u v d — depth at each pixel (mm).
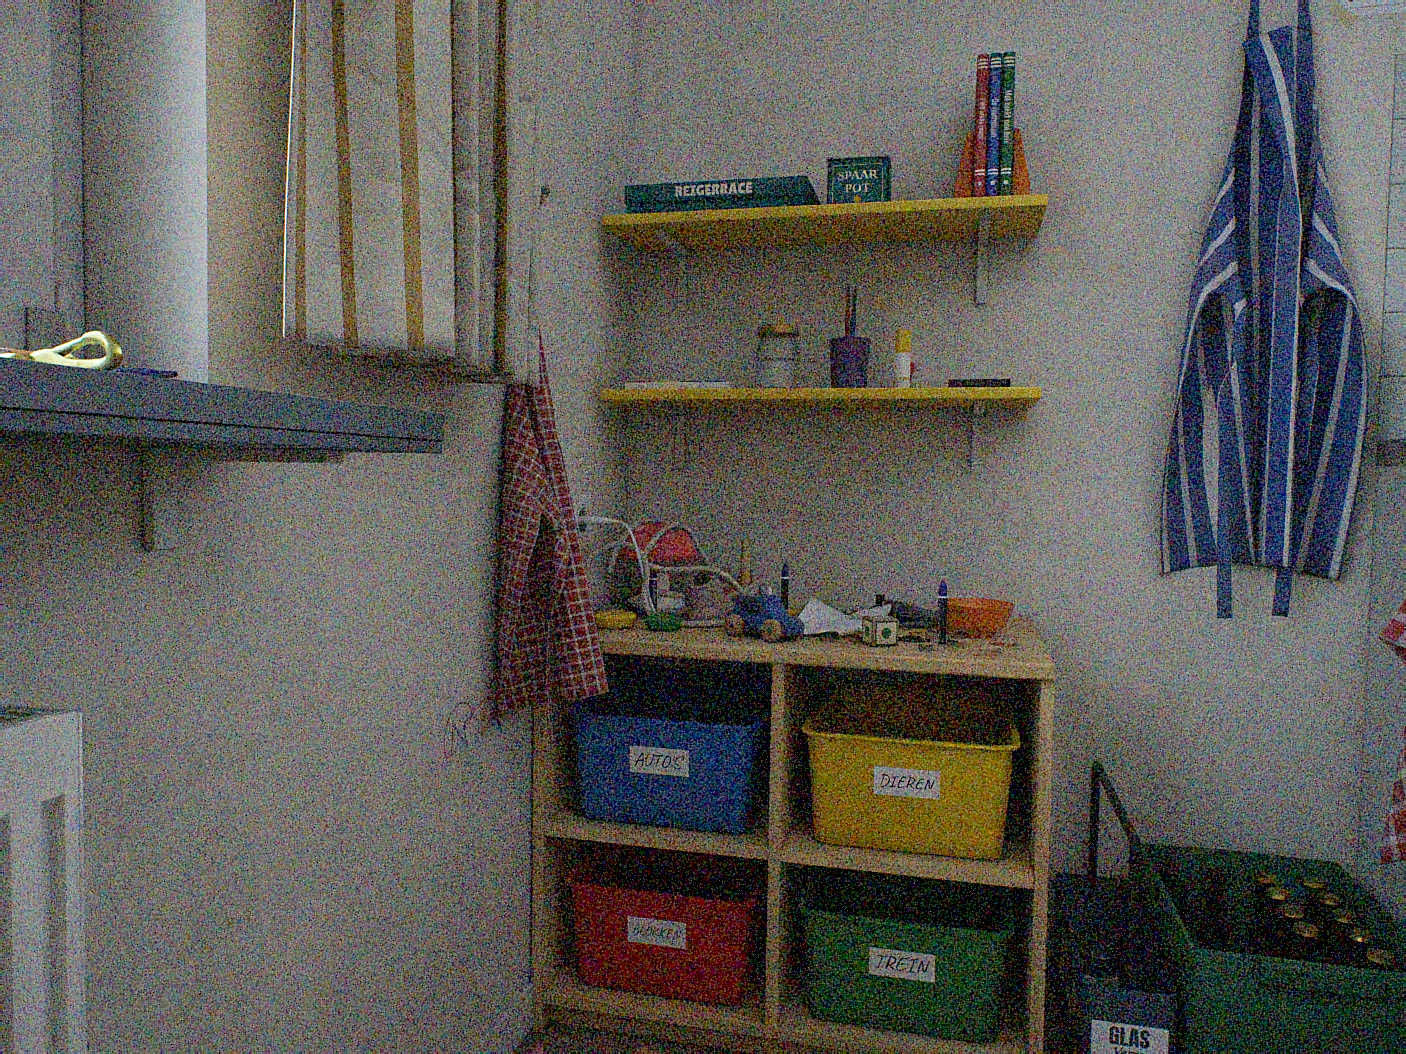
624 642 1439
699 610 1578
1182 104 1643
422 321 871
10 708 573
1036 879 1324
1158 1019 1311
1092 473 1701
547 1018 1528
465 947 1307
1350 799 1627
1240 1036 1288
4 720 546
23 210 774
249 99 870
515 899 1455
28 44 774
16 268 769
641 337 1883
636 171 1872
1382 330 1587
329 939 1017
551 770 1516
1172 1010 1308
